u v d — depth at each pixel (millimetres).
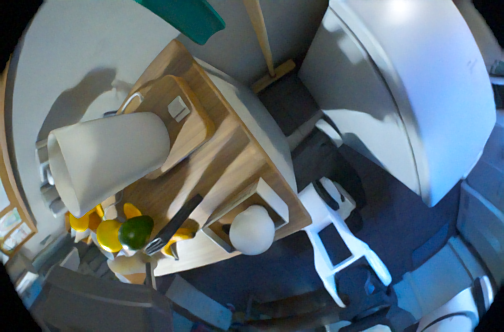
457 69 131
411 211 1126
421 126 209
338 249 445
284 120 1054
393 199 1118
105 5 60
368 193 1136
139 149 173
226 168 275
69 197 115
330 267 414
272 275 1595
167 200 320
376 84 269
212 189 292
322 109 929
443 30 103
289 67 739
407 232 1207
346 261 386
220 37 298
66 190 115
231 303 2015
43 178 116
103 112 231
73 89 120
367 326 193
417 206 1100
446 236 1147
